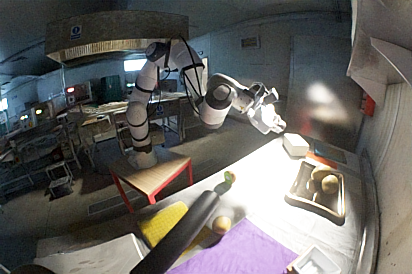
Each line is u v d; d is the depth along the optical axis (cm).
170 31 178.2
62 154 159.6
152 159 80.2
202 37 435.1
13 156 72.4
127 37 144.8
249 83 352.2
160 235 30.3
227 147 267.5
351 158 56.3
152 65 61.6
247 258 24.4
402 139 13.4
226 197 44.5
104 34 122.8
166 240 11.4
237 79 380.0
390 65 10.3
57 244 17.4
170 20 169.9
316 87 99.2
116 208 128.9
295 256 21.8
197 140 299.0
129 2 155.0
